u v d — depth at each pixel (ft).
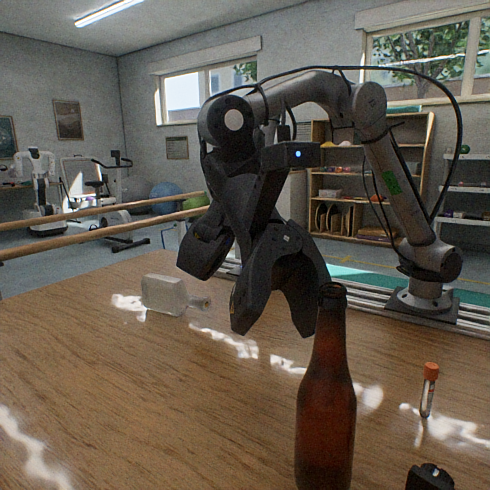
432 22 12.838
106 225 15.110
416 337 2.098
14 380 1.764
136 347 2.055
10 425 1.468
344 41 14.312
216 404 1.580
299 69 1.611
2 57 17.687
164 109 22.108
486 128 12.190
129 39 19.361
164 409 1.553
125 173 24.737
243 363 1.885
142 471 1.247
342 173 14.278
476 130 12.377
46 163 20.235
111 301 2.696
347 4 13.909
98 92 22.194
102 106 22.561
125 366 1.872
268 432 1.415
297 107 16.222
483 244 13.066
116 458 1.303
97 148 22.715
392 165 1.891
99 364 1.892
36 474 1.239
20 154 16.394
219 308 2.548
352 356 1.924
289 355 1.949
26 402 1.605
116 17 16.117
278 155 1.019
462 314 2.229
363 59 14.329
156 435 1.409
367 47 14.351
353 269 11.501
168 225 18.984
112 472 1.245
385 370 1.794
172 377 1.776
